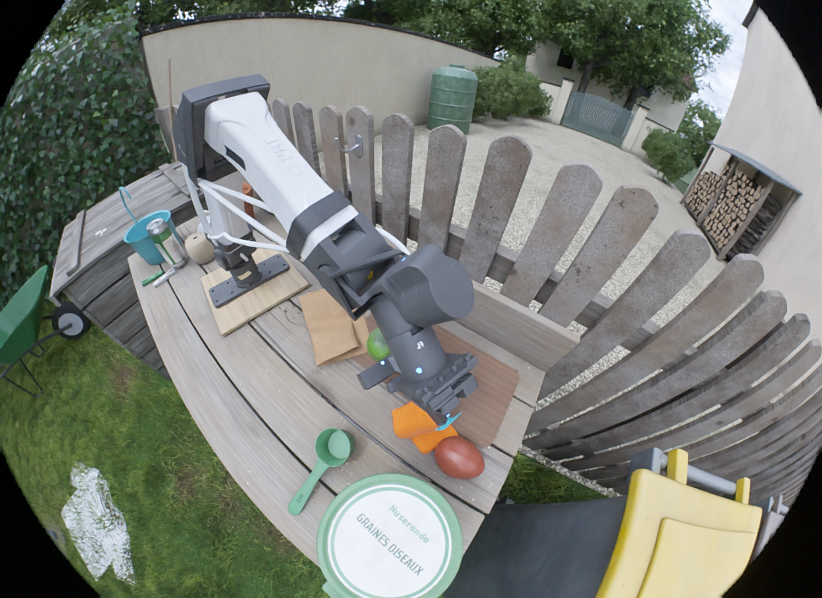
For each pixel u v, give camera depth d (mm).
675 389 373
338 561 142
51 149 734
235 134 183
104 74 824
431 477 311
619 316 389
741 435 270
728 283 228
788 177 1187
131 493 554
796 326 135
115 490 536
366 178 565
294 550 638
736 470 305
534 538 368
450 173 435
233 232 372
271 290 518
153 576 314
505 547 434
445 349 462
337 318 486
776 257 1531
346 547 152
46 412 544
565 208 351
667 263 288
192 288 513
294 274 558
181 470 745
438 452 303
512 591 279
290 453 315
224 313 462
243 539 621
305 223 207
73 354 897
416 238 620
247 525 667
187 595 330
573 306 442
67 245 568
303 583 547
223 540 584
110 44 711
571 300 437
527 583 269
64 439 525
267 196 221
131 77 1123
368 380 315
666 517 167
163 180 956
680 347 331
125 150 1404
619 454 603
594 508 285
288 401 370
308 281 563
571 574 209
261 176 205
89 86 789
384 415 372
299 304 514
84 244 580
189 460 788
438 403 219
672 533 141
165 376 975
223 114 173
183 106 157
